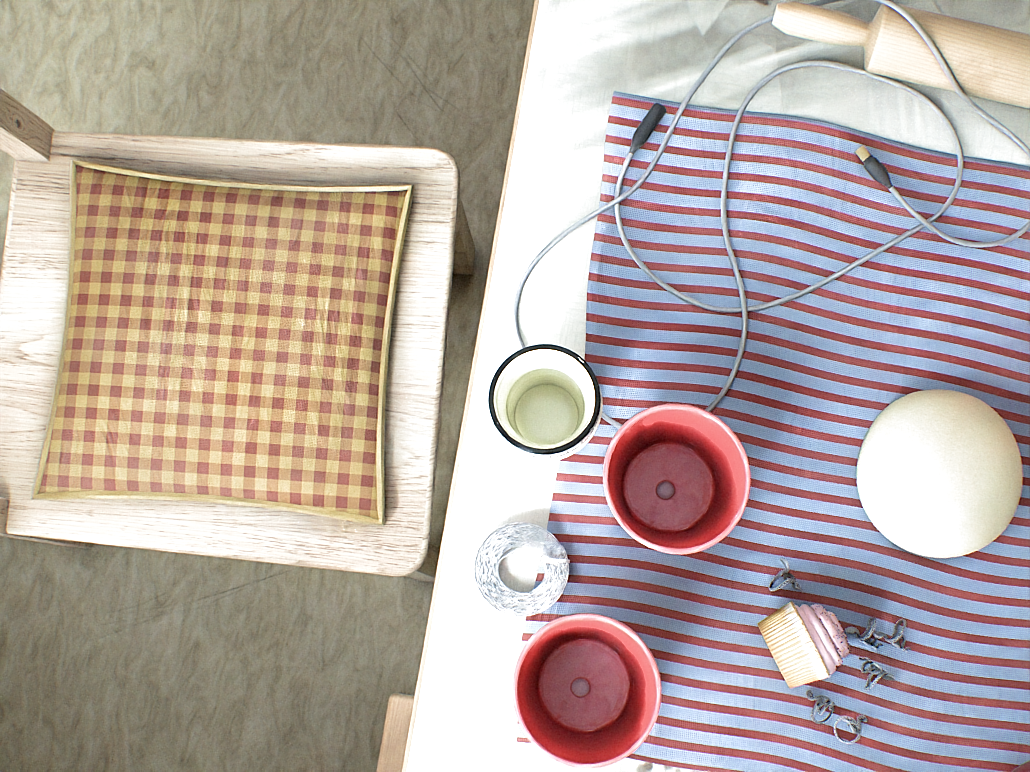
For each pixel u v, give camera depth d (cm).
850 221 129.8
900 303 128.9
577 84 131.2
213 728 199.2
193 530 156.9
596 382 116.4
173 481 154.5
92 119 208.9
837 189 130.1
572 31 131.8
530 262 129.3
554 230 129.7
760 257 129.4
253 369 154.3
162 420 154.1
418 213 161.0
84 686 199.8
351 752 198.9
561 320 128.7
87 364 155.2
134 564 201.7
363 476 154.9
